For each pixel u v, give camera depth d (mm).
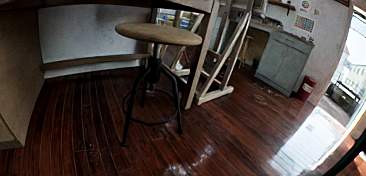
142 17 1113
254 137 768
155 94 973
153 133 655
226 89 1179
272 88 1731
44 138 371
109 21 941
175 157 558
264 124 914
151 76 509
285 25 1881
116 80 1009
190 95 842
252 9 776
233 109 1021
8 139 169
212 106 999
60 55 779
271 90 1642
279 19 1945
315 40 1471
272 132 840
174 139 653
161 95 979
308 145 729
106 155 465
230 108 1025
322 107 1658
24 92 362
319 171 477
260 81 1864
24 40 347
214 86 1319
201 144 658
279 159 608
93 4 771
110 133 574
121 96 852
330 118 1306
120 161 465
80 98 708
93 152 450
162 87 1082
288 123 983
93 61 896
